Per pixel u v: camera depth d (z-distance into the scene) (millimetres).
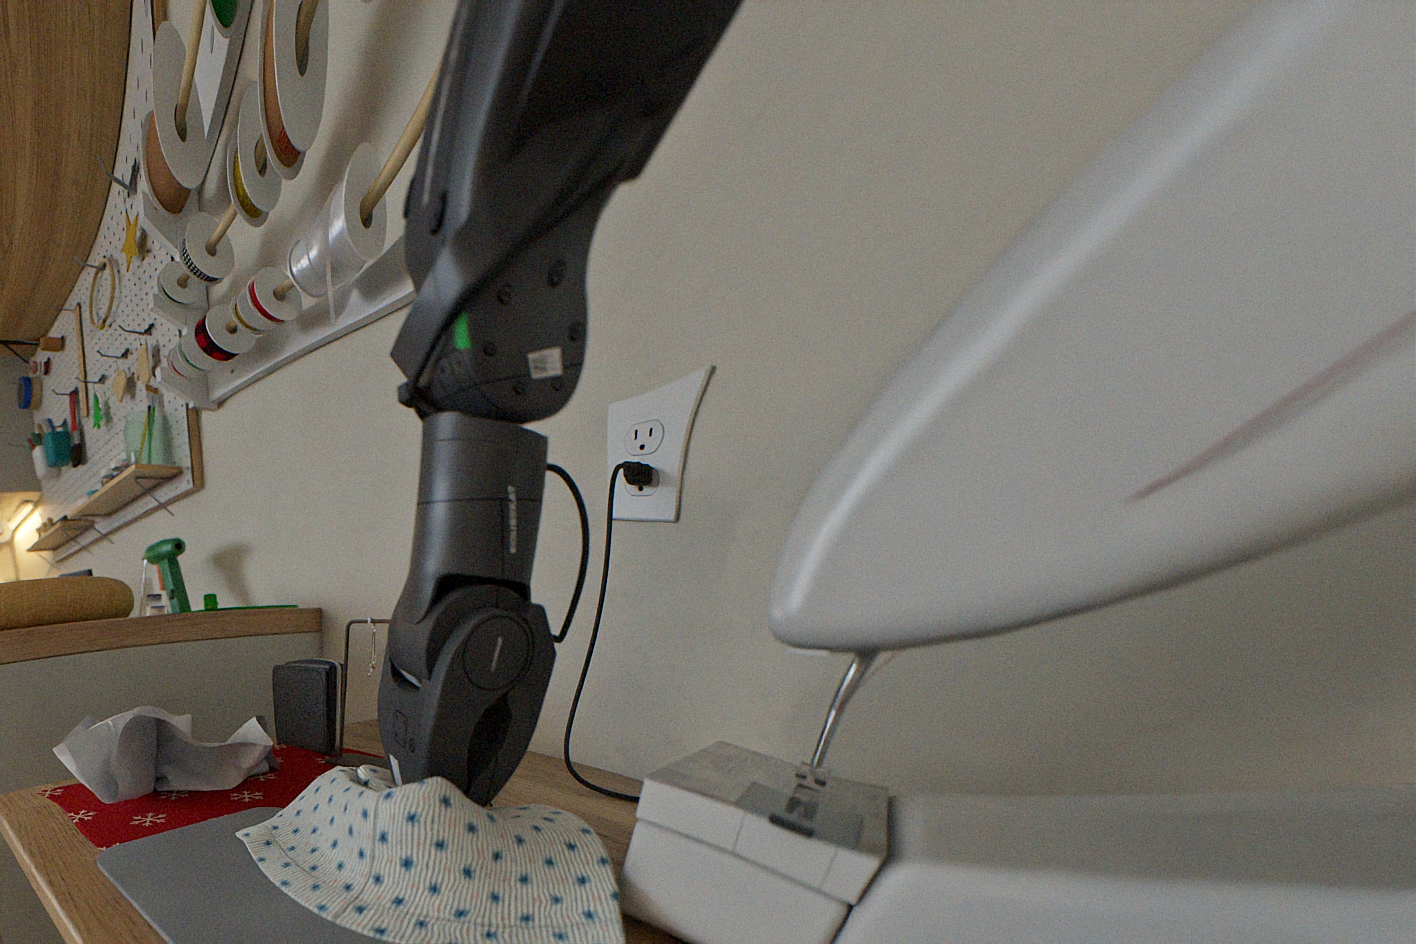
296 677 531
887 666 241
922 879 119
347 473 609
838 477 131
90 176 702
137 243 683
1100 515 111
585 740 481
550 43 117
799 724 291
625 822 349
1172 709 205
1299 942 98
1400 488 104
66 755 452
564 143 124
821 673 267
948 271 217
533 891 231
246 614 688
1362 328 102
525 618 220
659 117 125
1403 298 101
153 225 555
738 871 176
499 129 124
